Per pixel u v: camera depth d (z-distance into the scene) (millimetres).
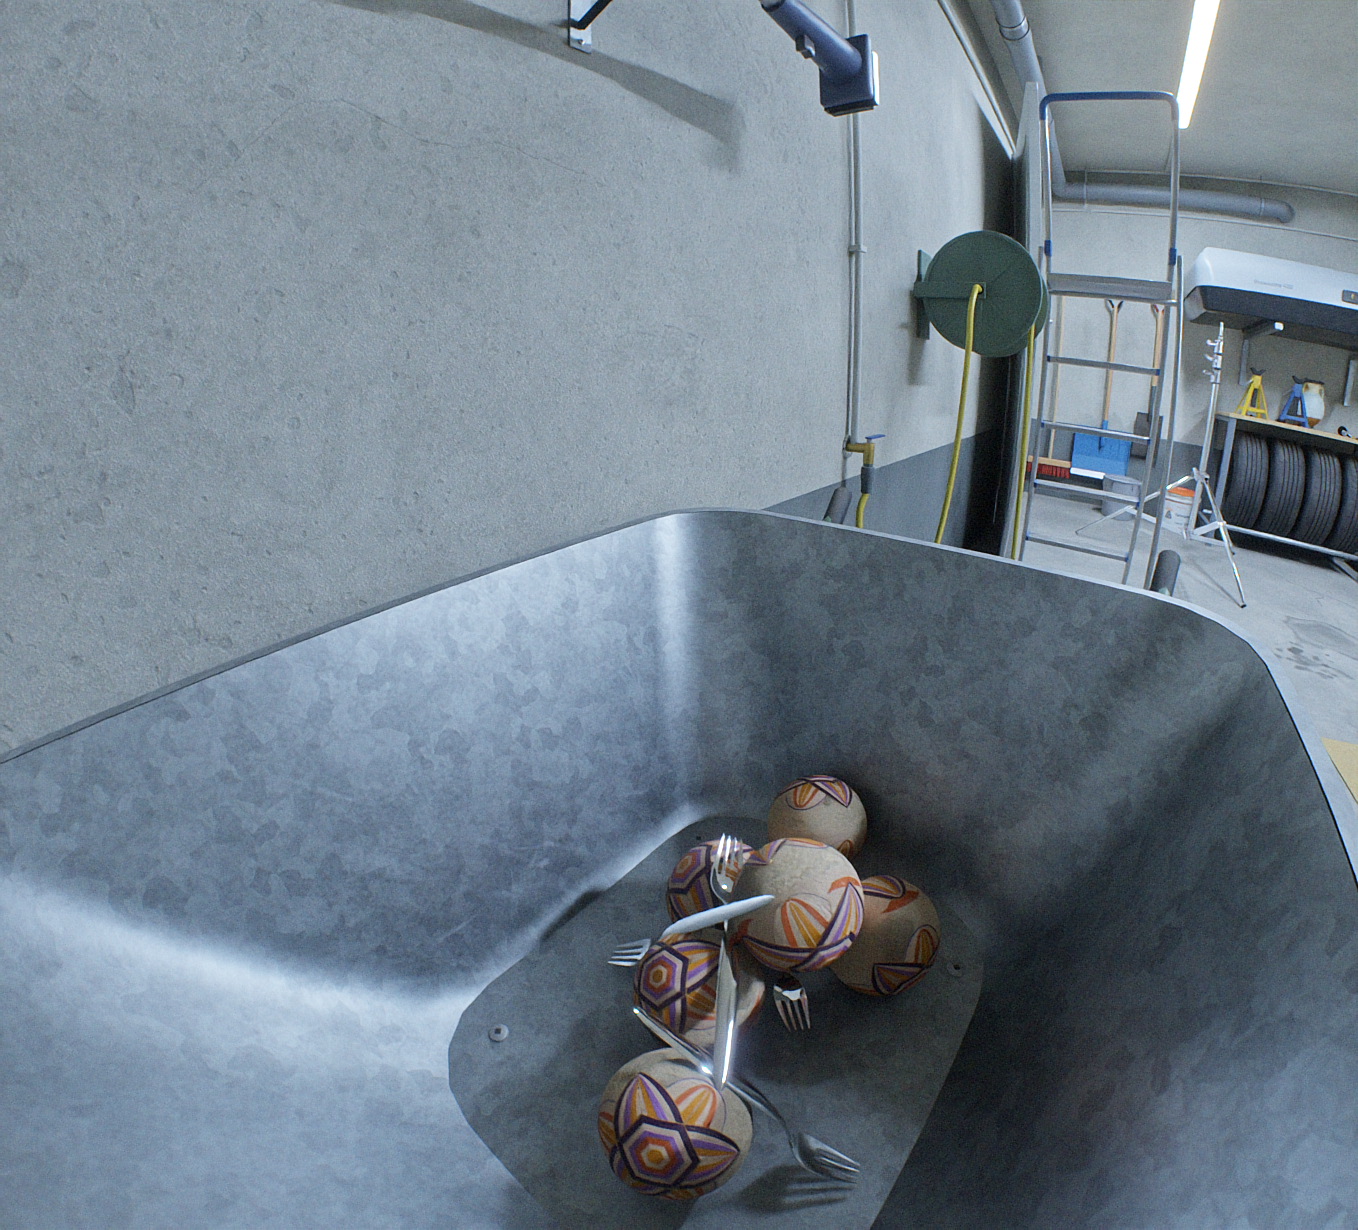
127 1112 136
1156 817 311
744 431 833
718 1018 287
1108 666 404
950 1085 293
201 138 234
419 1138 246
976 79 1553
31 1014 134
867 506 1300
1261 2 825
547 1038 346
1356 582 2037
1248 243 2242
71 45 139
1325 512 2060
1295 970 124
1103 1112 164
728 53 597
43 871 182
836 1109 293
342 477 400
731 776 597
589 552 536
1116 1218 110
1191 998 169
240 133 253
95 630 263
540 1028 353
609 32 454
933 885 469
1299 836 166
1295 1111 83
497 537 538
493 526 531
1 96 121
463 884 397
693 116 586
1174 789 308
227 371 306
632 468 666
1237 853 204
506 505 538
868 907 364
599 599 539
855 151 895
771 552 608
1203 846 238
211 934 252
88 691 262
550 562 502
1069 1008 254
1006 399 2668
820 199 861
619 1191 244
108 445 251
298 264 323
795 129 757
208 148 240
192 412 293
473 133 393
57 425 219
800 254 849
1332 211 1805
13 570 211
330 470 390
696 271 668
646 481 691
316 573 398
